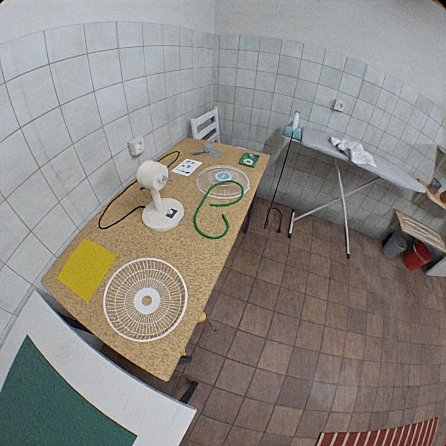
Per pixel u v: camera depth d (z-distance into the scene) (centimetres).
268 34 82.0
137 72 60.4
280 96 114.9
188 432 65.3
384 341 96.3
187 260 60.0
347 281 134.0
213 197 80.2
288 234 162.6
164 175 57.1
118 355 93.0
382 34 46.9
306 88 102.6
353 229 171.5
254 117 135.6
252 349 102.8
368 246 158.6
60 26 20.5
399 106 76.2
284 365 95.1
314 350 100.2
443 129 62.7
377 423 52.8
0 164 26.7
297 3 56.7
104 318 44.9
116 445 20.8
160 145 100.5
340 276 137.3
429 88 51.9
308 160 143.9
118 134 68.6
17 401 17.7
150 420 28.3
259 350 102.3
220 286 131.3
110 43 40.4
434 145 75.5
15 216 36.0
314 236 164.9
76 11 20.5
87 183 62.8
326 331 108.3
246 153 106.5
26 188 37.9
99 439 20.7
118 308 47.6
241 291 129.4
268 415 73.5
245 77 113.0
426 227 117.1
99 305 47.3
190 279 55.7
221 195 78.8
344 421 62.2
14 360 26.9
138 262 58.3
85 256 57.7
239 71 110.7
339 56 74.9
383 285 129.4
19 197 36.1
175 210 70.2
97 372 34.3
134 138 77.3
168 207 71.2
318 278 136.5
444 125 60.2
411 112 73.2
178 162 98.3
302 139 101.3
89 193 65.5
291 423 68.2
